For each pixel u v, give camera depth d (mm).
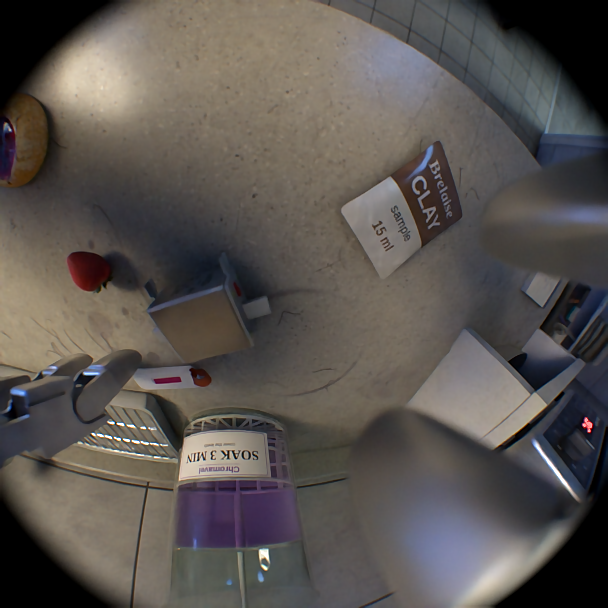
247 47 60
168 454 241
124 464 210
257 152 93
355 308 160
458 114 89
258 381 186
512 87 601
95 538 119
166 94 66
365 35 61
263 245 121
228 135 85
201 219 106
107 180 80
